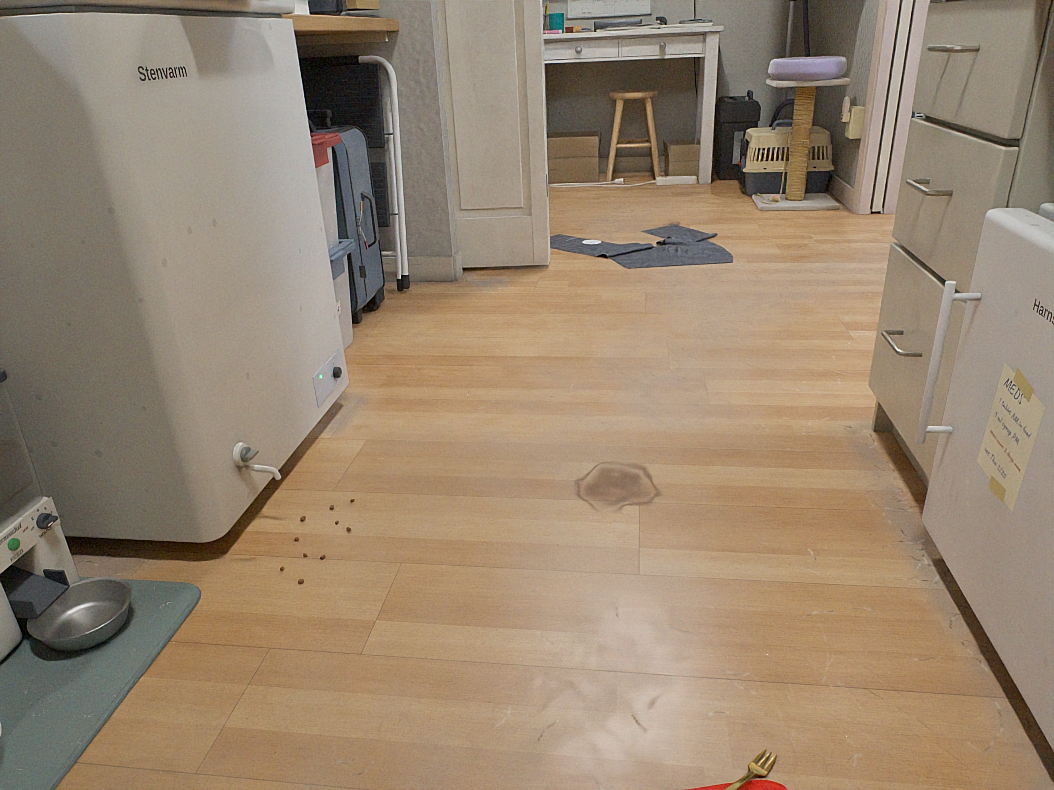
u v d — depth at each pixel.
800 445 1.466
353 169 2.058
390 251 2.557
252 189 1.273
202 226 1.128
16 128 0.943
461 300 2.374
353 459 1.495
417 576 1.159
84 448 1.142
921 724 0.876
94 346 1.063
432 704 0.934
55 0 0.875
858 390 1.672
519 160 2.501
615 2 4.028
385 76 2.322
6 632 1.024
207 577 1.180
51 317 1.053
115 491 1.169
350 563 1.196
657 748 0.863
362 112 2.326
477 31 2.342
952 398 1.045
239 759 0.875
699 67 4.042
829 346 1.905
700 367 1.824
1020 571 0.855
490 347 2.003
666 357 1.889
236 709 0.941
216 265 1.167
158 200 1.023
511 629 1.046
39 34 0.891
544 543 1.220
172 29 1.048
